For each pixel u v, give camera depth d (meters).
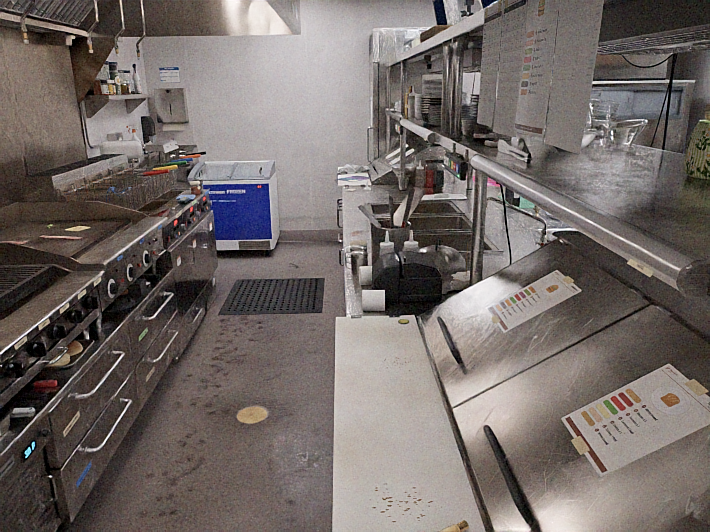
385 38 5.119
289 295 4.684
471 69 2.899
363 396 1.376
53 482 1.941
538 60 1.180
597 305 1.322
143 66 5.767
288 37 5.740
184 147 6.013
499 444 1.100
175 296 3.373
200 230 4.049
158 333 3.051
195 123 5.971
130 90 4.912
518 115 1.303
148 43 5.729
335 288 4.858
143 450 2.707
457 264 2.317
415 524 0.971
